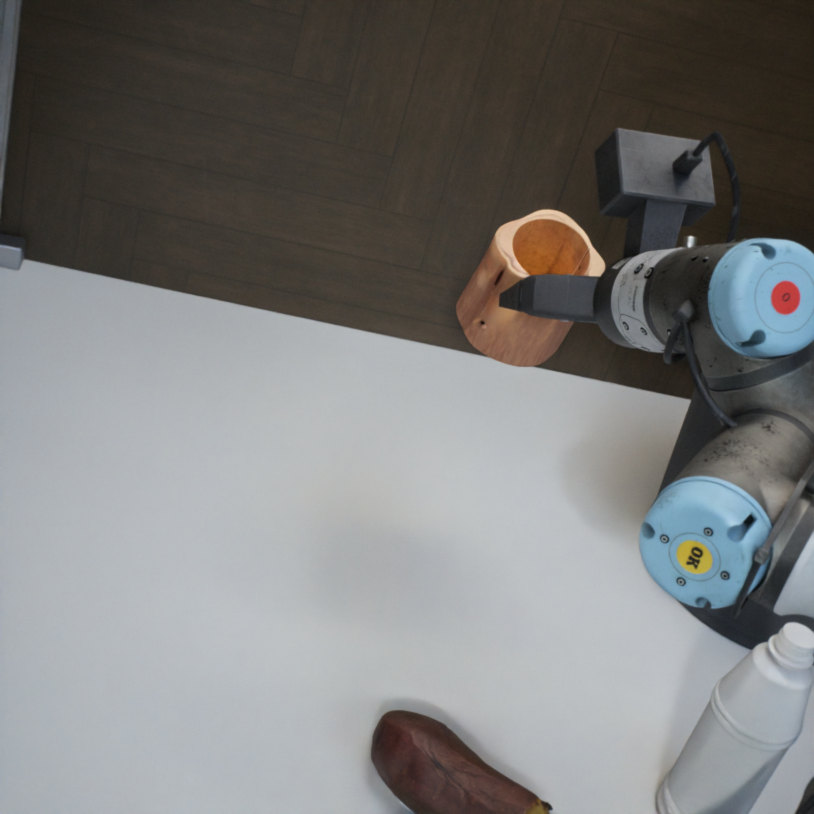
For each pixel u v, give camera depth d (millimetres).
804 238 1462
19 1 1292
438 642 1132
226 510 1202
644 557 661
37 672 996
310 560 1176
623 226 1450
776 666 940
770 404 726
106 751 953
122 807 918
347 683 1067
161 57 1336
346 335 1501
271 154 1397
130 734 971
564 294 858
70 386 1294
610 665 1163
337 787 979
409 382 1454
